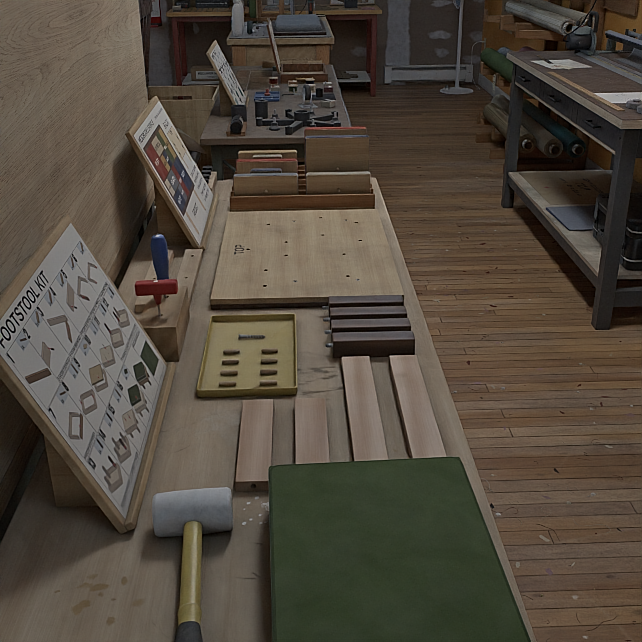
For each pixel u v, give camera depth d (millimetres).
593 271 3546
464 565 949
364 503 1051
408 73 8691
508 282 3978
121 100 2041
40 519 1135
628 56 4433
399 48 8642
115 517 1092
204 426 1341
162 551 1075
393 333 1557
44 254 1229
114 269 1918
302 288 1782
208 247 2081
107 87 1889
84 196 1659
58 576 1035
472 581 925
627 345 3380
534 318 3616
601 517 2409
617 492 2513
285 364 1521
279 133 3642
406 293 1814
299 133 3638
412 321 1686
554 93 3991
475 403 2983
